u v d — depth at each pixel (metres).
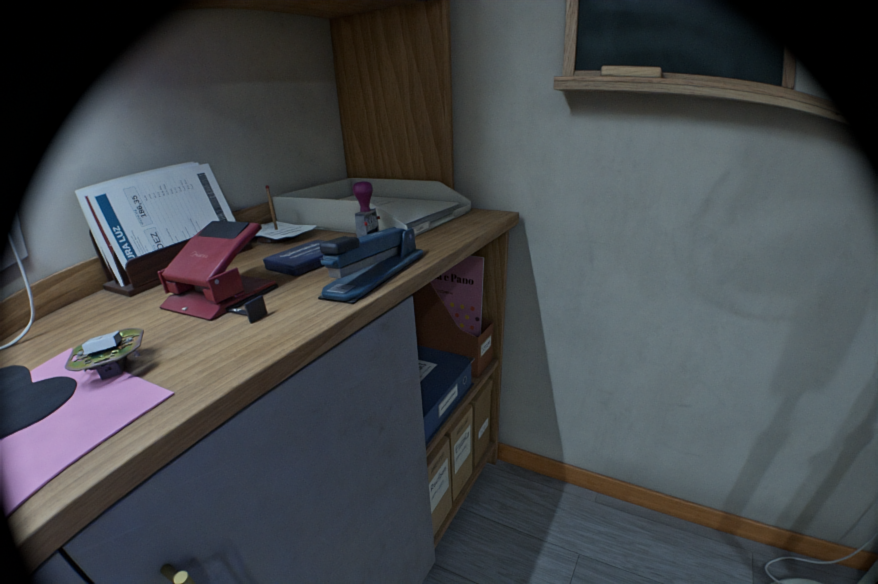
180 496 0.320
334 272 0.477
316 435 0.462
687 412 0.962
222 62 0.644
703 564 0.997
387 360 0.557
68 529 0.236
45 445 0.276
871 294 0.653
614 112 0.718
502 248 0.924
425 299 0.962
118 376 0.358
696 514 1.085
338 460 0.511
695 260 0.787
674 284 0.830
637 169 0.752
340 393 0.483
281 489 0.430
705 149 0.680
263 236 0.730
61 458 0.265
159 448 0.292
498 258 0.941
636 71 0.618
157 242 0.570
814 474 0.879
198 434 0.321
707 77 0.608
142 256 0.536
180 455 0.315
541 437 1.217
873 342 0.688
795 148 0.608
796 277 0.711
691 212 0.746
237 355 0.388
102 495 0.257
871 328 0.679
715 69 0.600
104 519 0.263
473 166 0.895
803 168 0.617
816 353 0.757
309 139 0.874
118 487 0.267
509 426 1.253
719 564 0.993
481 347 0.982
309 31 0.780
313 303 0.488
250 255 0.668
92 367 0.339
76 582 0.246
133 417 0.306
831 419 0.802
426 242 0.695
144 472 0.284
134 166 0.575
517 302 1.022
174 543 0.322
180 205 0.600
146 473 0.285
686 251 0.787
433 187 0.900
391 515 0.684
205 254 0.473
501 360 1.100
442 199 0.905
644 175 0.752
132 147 0.562
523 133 0.812
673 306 0.854
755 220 0.699
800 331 0.754
